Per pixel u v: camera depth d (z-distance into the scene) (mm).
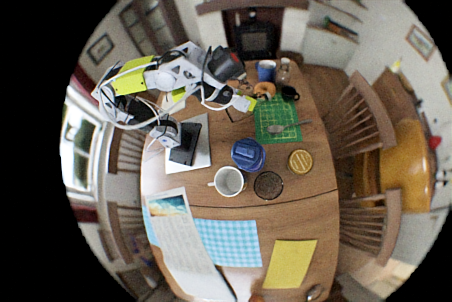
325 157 399
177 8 556
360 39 954
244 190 365
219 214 335
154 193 343
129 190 732
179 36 930
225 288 188
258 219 332
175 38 887
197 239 293
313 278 215
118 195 521
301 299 152
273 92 451
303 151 373
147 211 306
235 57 176
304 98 489
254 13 907
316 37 1176
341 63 1590
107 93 58
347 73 1677
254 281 228
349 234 820
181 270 199
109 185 422
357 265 570
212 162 396
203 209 339
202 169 387
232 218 332
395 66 451
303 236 304
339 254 730
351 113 1358
